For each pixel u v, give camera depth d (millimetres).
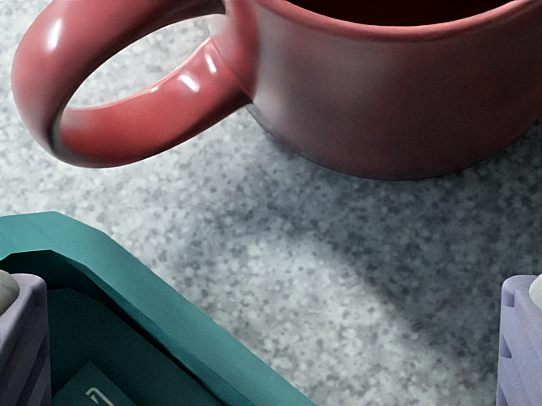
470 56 248
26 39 263
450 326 323
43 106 266
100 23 254
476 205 328
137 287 301
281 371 324
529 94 293
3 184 337
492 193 329
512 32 243
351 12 335
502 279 325
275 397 295
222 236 331
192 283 329
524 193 328
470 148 311
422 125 285
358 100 270
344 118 284
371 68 250
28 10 345
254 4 241
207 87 315
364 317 325
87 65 256
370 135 293
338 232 329
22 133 339
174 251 331
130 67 340
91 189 335
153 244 331
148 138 317
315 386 322
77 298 324
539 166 329
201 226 331
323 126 295
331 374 323
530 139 330
